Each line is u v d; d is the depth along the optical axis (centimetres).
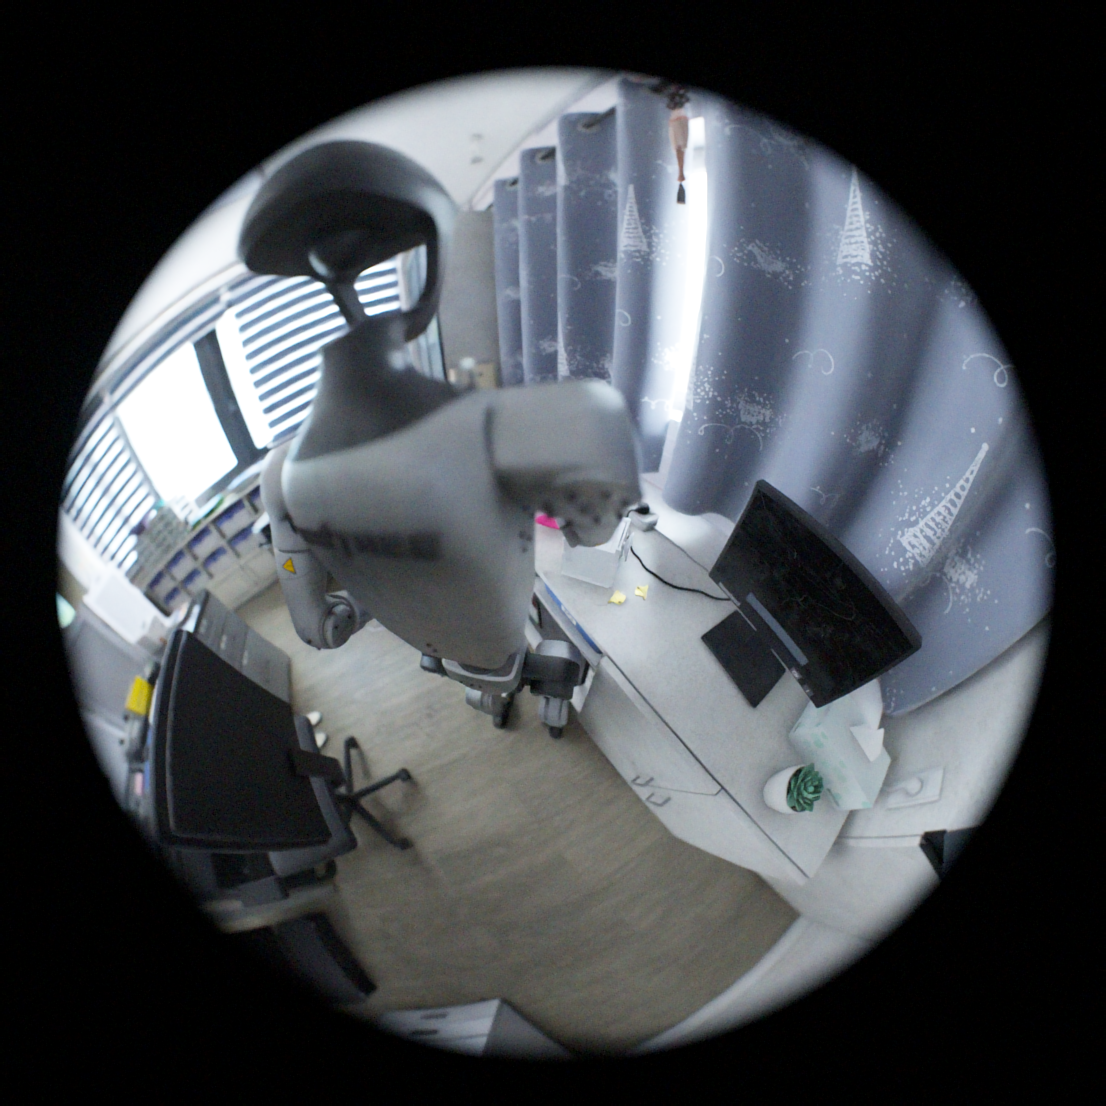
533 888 46.2
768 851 15.7
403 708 95.8
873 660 16.2
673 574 56.3
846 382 16.8
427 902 35.1
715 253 18.8
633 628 47.4
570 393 12.4
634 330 45.0
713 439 45.8
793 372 28.8
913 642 10.5
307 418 9.6
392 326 9.2
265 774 19.3
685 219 19.9
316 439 9.7
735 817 22.1
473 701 66.9
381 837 52.4
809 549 24.8
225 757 12.4
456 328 86.2
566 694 42.1
